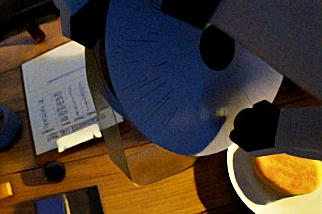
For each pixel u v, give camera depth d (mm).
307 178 268
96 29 76
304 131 57
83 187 392
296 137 58
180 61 73
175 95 76
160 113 77
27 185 422
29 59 567
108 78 100
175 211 333
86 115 447
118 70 70
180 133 81
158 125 78
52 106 479
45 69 532
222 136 86
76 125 444
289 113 64
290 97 350
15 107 514
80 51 526
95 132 424
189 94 77
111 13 65
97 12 72
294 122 61
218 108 82
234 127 82
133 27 67
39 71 535
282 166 288
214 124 84
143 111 75
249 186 309
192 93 78
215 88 79
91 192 382
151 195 355
